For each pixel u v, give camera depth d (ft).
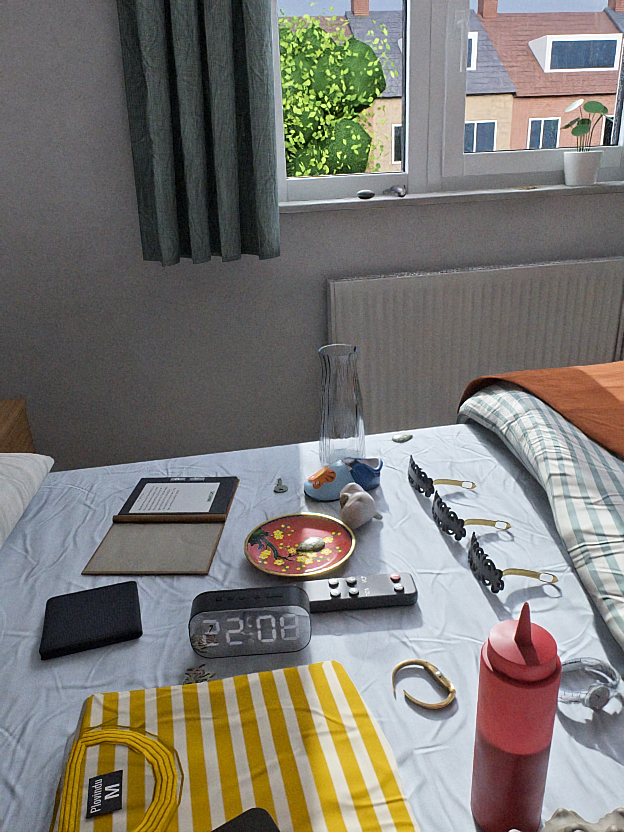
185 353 6.622
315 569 2.687
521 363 7.020
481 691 1.518
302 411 7.103
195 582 2.692
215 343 6.641
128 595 2.549
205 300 6.460
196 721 1.864
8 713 2.081
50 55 5.461
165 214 5.431
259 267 6.438
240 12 5.301
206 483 3.419
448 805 1.722
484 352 6.895
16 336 6.254
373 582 2.538
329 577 2.682
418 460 3.650
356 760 1.707
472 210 6.621
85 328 6.346
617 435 3.229
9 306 6.141
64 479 3.626
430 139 6.601
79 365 6.469
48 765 1.893
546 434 3.056
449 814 1.699
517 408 3.489
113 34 5.488
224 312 6.540
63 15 5.374
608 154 6.935
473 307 6.690
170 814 1.591
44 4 5.323
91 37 5.467
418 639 2.315
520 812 1.569
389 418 6.974
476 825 1.668
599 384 3.917
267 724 1.831
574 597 2.489
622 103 6.845
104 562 2.828
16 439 4.921
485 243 6.777
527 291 6.719
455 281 6.529
